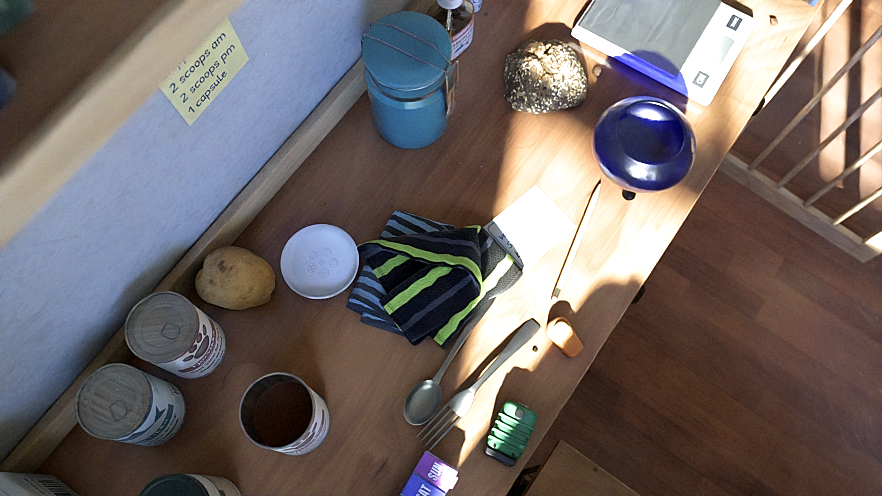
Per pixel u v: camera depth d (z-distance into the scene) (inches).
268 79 29.78
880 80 76.38
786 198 67.69
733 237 70.06
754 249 69.64
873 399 64.74
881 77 76.51
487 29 38.69
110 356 30.57
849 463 62.80
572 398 64.63
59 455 30.98
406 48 30.78
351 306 32.85
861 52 49.86
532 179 35.66
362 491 30.58
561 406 31.87
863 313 67.51
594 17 37.84
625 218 34.98
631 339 66.52
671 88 37.52
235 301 31.40
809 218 67.79
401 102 32.04
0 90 10.70
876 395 64.86
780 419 64.09
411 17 31.43
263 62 28.72
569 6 39.26
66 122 10.71
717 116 36.97
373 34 31.17
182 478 25.81
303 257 33.78
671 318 67.23
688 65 37.15
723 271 68.85
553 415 31.73
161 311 28.92
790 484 62.18
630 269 34.08
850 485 62.17
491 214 35.00
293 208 35.04
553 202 35.24
